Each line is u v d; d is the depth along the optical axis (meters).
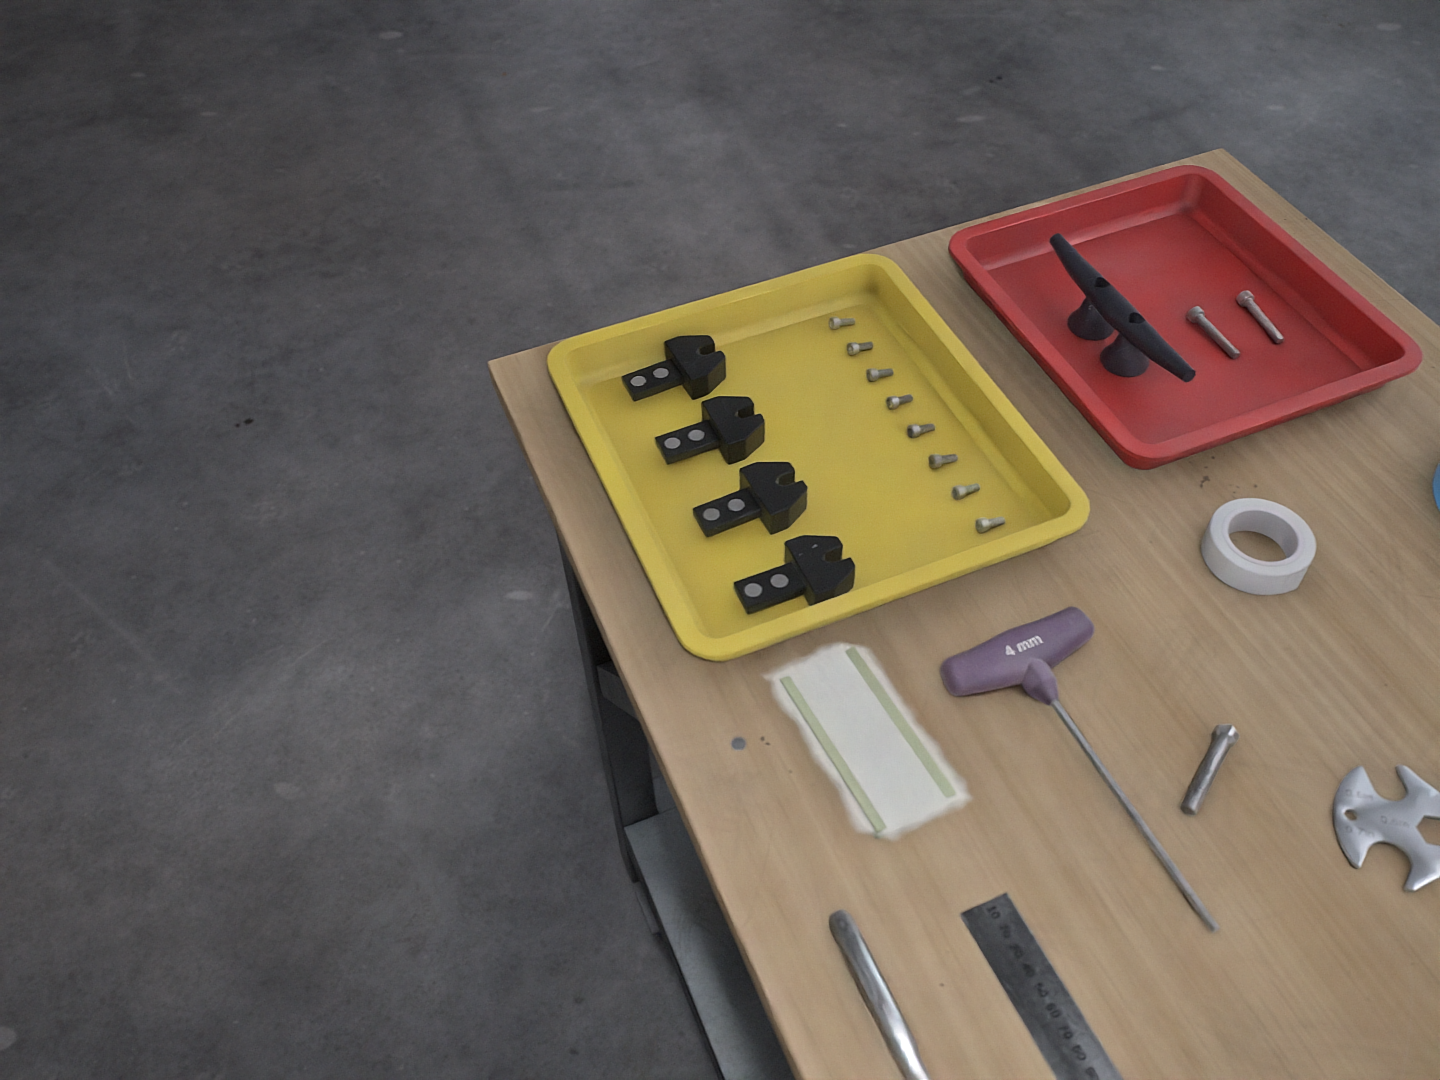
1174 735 0.636
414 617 1.815
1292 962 0.560
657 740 0.642
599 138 2.598
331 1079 1.404
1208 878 0.586
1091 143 2.536
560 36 2.871
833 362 0.816
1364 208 2.373
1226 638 0.673
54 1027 1.450
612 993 1.457
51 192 2.529
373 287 2.305
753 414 0.773
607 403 0.797
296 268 2.348
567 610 1.816
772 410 0.789
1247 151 2.503
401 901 1.537
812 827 0.609
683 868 1.235
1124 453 0.744
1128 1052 0.537
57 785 1.654
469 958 1.488
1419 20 2.809
